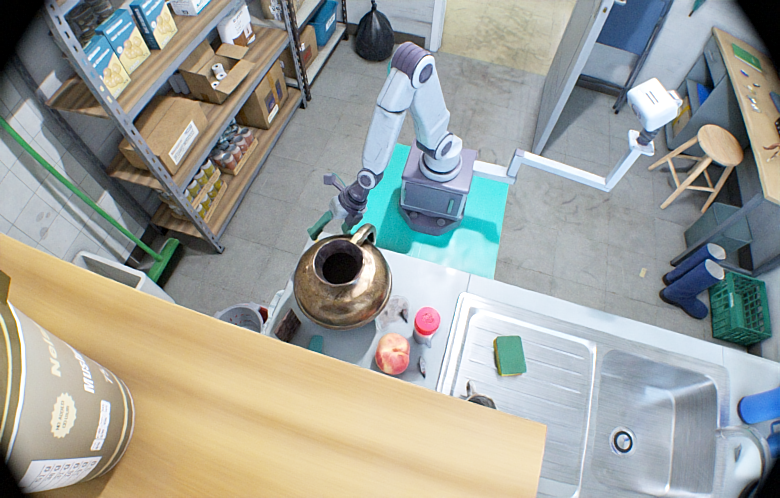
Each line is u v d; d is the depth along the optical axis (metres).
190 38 1.355
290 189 2.223
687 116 2.278
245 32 1.902
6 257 0.257
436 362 0.941
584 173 0.988
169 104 1.587
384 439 0.210
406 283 1.034
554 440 0.863
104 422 0.177
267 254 2.030
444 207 1.155
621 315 1.903
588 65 2.530
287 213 2.148
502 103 2.575
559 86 1.989
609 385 1.081
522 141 2.420
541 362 0.944
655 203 2.227
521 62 2.789
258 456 0.205
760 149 1.478
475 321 0.993
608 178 0.960
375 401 0.220
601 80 2.430
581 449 0.852
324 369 0.227
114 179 1.665
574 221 2.154
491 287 1.032
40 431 0.128
